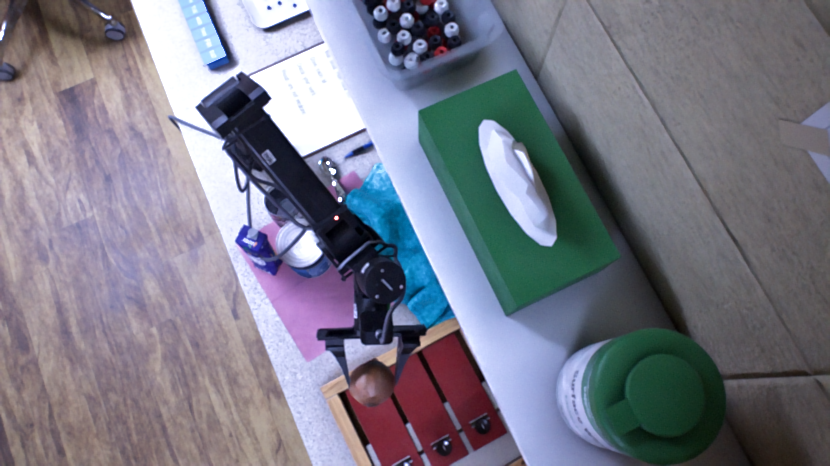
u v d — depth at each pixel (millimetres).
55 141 2097
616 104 617
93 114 2121
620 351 526
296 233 1111
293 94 1298
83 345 1920
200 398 1879
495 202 650
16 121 2117
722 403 516
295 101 1294
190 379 1893
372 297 878
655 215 639
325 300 1190
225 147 892
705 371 522
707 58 457
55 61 2175
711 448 666
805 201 422
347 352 1166
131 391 1884
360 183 1251
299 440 1847
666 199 603
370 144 1264
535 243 638
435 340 1142
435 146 670
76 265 1986
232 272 1978
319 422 1134
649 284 712
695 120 504
